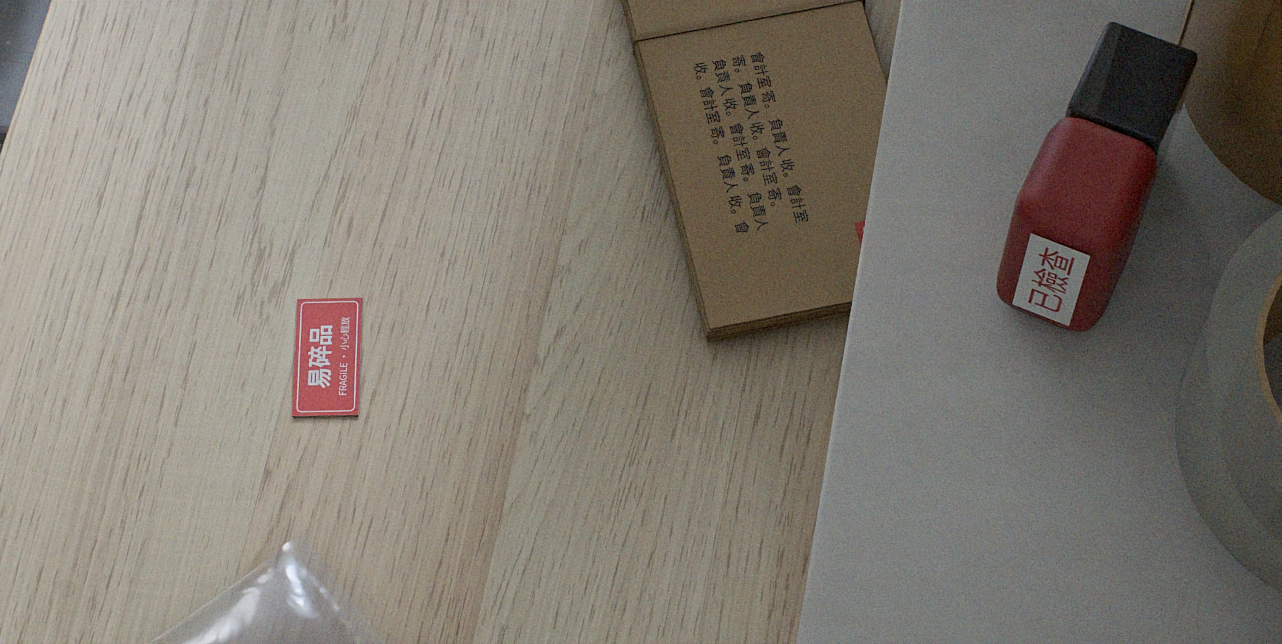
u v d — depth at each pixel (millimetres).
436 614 1177
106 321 1243
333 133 1287
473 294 1248
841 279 1234
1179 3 770
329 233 1263
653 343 1235
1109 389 715
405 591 1182
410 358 1233
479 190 1273
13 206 1271
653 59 1289
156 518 1198
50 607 1180
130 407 1223
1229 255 733
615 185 1273
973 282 730
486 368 1230
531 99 1295
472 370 1230
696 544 1190
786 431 1215
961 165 747
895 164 747
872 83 1281
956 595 689
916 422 711
